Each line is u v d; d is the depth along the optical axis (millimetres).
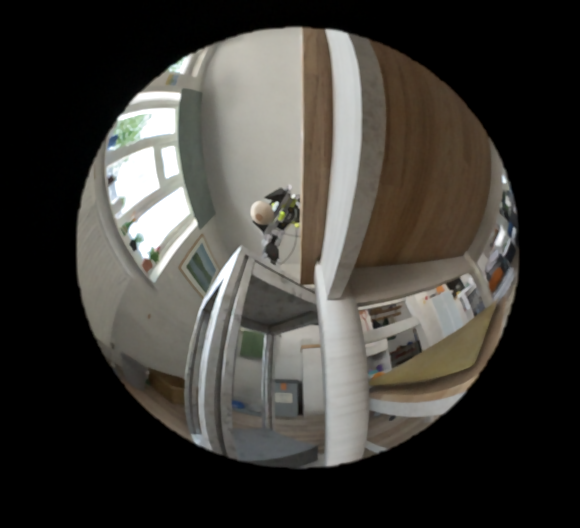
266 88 732
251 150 1279
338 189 112
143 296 532
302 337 1498
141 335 361
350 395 72
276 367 1178
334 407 62
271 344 513
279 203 435
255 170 1449
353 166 75
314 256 213
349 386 81
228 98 743
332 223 139
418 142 89
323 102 80
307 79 58
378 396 129
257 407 626
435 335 1014
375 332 389
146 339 396
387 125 86
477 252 166
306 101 80
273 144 1253
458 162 76
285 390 736
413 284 193
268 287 286
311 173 134
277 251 652
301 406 756
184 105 430
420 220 166
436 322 1100
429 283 187
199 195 1277
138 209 567
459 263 215
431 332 1129
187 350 862
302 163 128
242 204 1734
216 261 1881
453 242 198
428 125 63
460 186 105
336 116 82
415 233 184
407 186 134
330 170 131
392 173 126
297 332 1552
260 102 869
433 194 133
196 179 1158
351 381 85
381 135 53
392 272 220
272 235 730
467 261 215
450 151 72
